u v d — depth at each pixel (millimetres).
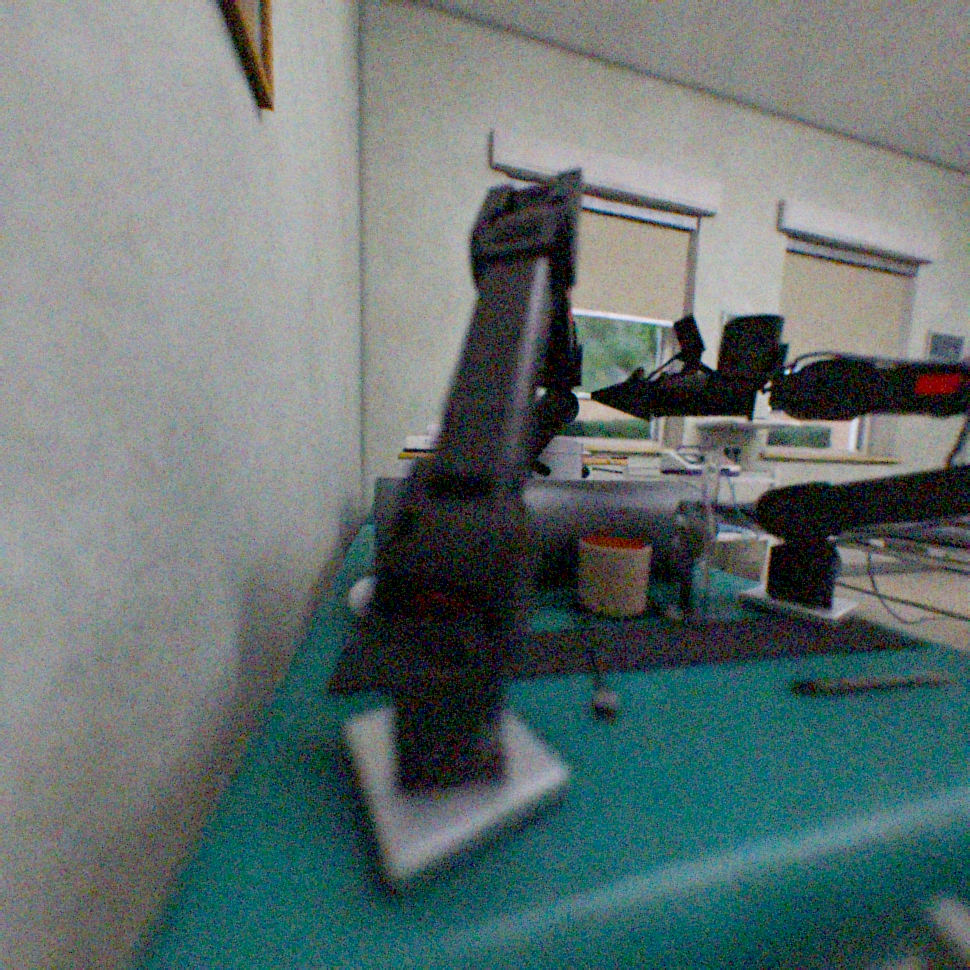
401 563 183
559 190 296
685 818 174
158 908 276
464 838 149
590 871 150
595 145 2093
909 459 2922
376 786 167
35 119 180
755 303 2445
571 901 140
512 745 194
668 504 527
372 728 204
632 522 500
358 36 1757
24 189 174
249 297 445
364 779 173
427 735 162
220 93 370
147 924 263
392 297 1929
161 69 276
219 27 367
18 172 172
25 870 176
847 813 178
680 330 475
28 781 177
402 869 135
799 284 2573
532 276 256
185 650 311
